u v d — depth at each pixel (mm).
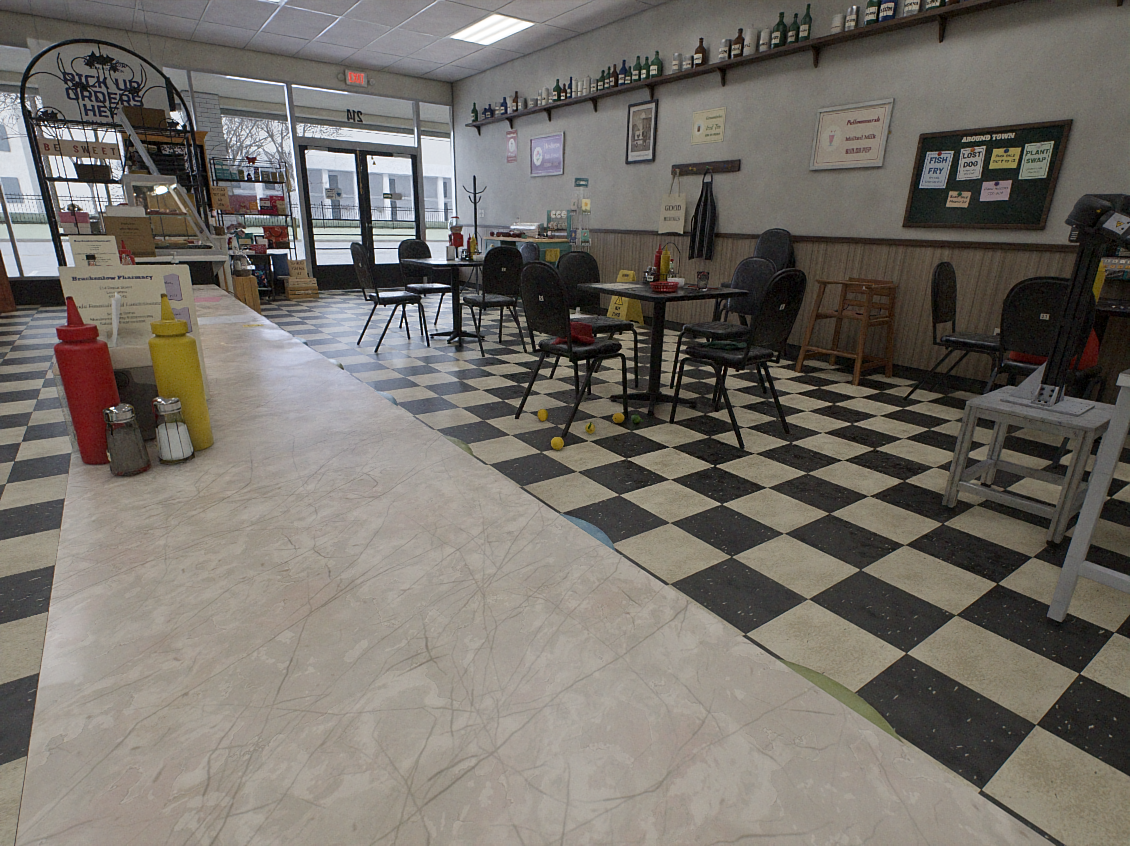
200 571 621
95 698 456
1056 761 1339
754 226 5626
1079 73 3622
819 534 2308
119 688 466
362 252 5057
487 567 640
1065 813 1219
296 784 391
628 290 3483
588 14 6409
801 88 5034
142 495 786
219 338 1794
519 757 414
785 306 3100
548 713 452
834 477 2839
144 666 489
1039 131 3814
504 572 632
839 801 387
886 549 2210
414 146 9657
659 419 3628
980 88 4033
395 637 530
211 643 517
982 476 2761
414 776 398
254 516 738
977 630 1773
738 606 1859
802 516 2449
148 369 955
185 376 898
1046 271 3910
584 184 7025
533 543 690
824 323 5220
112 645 512
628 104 6663
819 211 5089
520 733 434
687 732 438
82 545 665
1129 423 1598
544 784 395
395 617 557
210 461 899
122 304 1060
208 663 494
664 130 6310
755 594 1922
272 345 1714
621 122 6798
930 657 1656
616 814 376
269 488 814
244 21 6898
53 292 7590
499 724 441
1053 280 2870
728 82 5590
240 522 722
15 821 1156
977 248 4200
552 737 431
